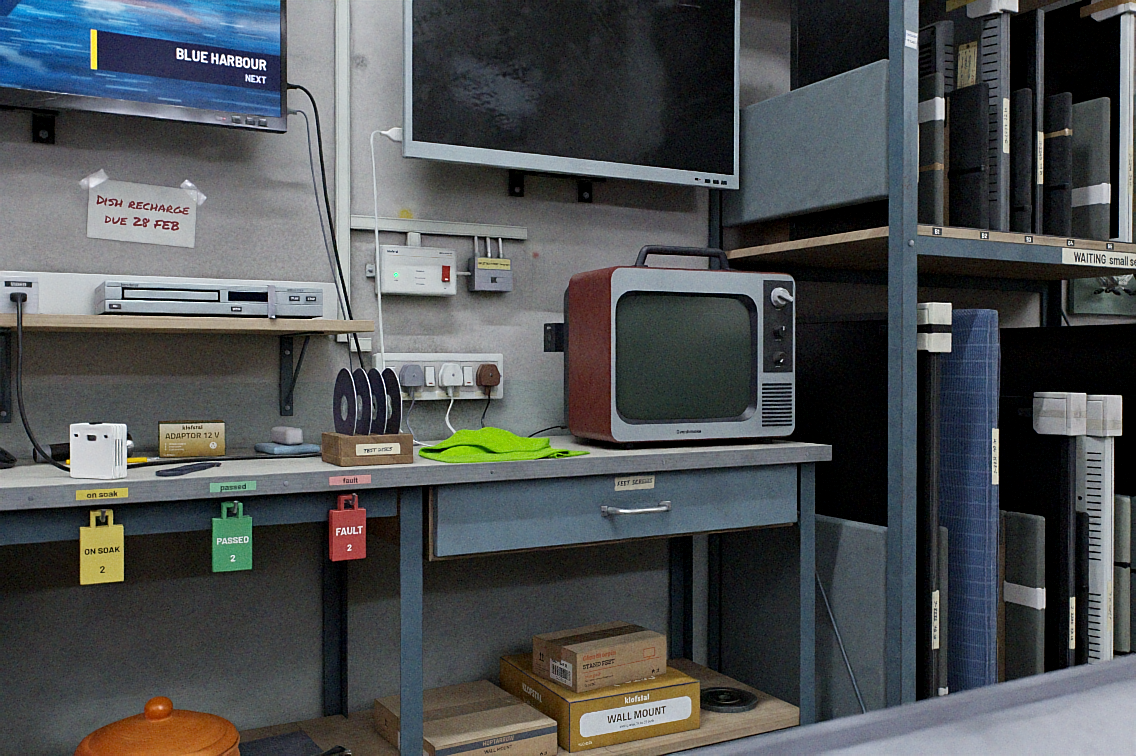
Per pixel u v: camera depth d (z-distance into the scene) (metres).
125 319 1.496
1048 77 2.340
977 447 1.952
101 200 1.719
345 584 1.886
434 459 1.596
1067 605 2.085
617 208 2.202
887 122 1.859
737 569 2.236
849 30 2.028
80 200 1.705
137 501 1.322
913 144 1.821
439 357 1.966
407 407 1.981
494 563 2.072
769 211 2.135
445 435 2.019
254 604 1.847
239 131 1.826
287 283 1.818
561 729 1.744
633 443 1.802
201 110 1.648
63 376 1.696
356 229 1.929
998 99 2.026
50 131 1.676
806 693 1.906
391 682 1.971
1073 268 2.488
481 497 1.573
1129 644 2.216
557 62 1.955
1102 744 0.349
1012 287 2.786
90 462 1.342
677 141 2.089
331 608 1.903
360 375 1.553
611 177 2.019
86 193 1.710
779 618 2.115
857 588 1.920
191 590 1.795
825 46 2.087
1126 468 2.416
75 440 1.351
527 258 2.101
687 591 2.267
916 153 1.825
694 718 1.828
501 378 2.029
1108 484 2.174
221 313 1.572
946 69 2.101
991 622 1.948
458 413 2.032
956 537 1.980
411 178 1.980
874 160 1.876
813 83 2.021
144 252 1.753
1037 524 2.075
